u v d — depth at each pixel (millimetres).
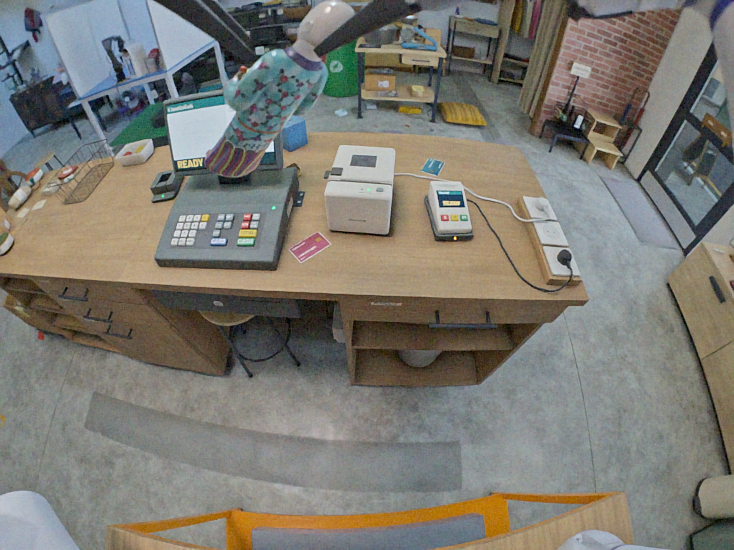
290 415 1330
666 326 1536
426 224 767
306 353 1511
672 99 1797
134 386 1351
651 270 1820
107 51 1636
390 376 1349
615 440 1169
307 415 1333
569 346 1504
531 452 1196
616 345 1487
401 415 1336
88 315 866
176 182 848
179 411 1301
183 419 1280
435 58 2323
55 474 983
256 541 810
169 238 687
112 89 1938
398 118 2894
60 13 1353
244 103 238
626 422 1215
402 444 1258
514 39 3432
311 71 235
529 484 1108
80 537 824
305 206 804
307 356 1502
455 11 3178
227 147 297
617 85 2169
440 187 741
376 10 139
